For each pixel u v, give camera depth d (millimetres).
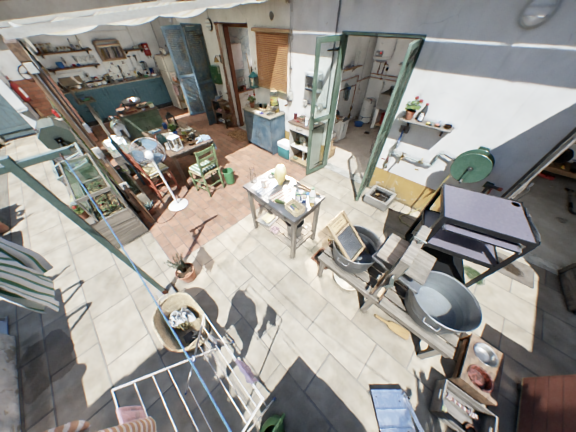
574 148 3652
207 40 4608
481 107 2132
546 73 1747
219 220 3164
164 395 1732
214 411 1659
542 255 2644
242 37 4884
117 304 2276
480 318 1470
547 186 3641
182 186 3789
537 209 3237
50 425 1615
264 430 1437
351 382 1776
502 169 2279
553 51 1668
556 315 2134
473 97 2134
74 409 1679
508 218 1712
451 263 2367
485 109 2119
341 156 4471
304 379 1794
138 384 1785
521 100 1921
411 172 3004
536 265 2545
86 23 1734
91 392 1753
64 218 3240
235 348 1966
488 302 2237
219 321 2138
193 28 4404
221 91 5310
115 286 2426
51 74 5138
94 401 1712
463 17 1897
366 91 5578
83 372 1851
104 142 3933
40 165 4379
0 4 4221
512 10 1698
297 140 3965
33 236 2987
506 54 1839
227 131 5472
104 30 5393
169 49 5108
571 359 1868
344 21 2572
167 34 4940
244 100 5447
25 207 3437
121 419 944
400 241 1718
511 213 1752
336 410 1653
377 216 3177
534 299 2253
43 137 3460
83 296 2346
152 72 6329
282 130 4356
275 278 2470
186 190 3701
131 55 6001
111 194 2903
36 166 4353
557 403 1409
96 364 1892
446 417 1508
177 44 5150
